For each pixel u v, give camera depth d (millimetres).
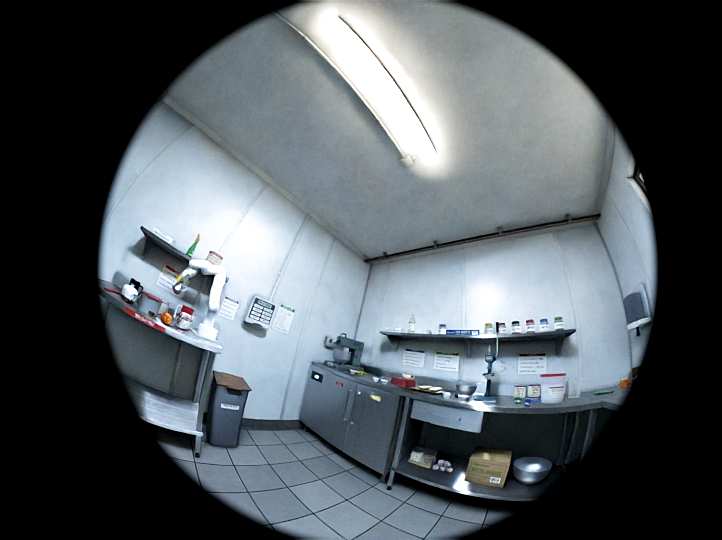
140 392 472
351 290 2777
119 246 593
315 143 1413
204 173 1249
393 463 983
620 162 533
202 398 717
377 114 1124
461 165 1367
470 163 1325
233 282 1479
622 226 752
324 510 533
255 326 1576
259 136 1342
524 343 1375
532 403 815
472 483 688
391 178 1658
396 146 1327
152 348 760
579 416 685
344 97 1023
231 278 1467
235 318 1443
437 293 2230
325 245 2484
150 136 669
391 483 883
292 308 1960
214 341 981
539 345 1274
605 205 958
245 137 1340
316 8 387
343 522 456
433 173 1511
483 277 1952
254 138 1359
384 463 1001
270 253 1835
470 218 1887
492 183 1428
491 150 1162
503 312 1641
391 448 1076
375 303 2771
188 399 868
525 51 416
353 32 564
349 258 2836
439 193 1697
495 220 1808
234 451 793
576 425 660
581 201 1167
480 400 1029
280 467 855
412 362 1980
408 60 729
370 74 800
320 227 2448
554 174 1098
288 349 1832
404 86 901
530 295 1530
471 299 1927
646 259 476
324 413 1556
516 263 1764
